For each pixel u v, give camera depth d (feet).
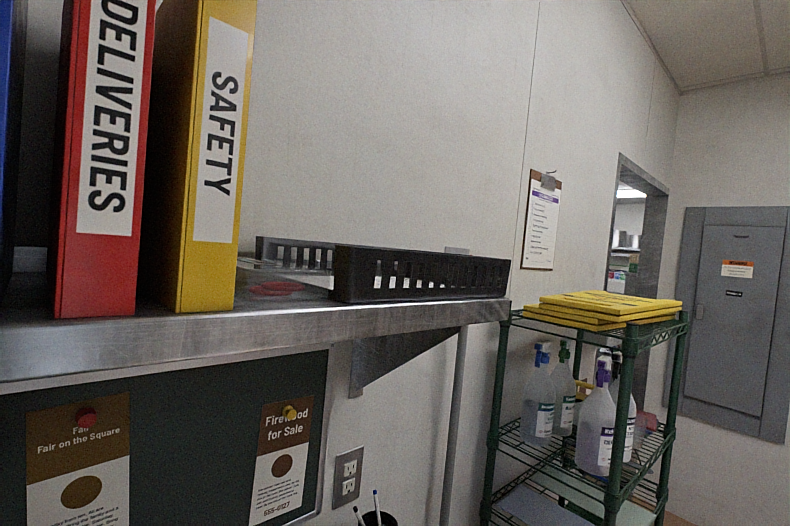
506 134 3.588
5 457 1.424
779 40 5.896
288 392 2.215
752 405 6.779
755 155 6.995
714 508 7.192
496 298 2.032
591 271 5.370
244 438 2.057
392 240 2.713
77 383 1.545
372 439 2.754
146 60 0.903
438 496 3.366
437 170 2.972
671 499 7.671
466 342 3.127
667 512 7.701
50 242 1.210
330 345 2.380
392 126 2.617
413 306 1.576
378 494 2.847
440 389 3.247
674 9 5.421
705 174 7.507
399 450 2.962
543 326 4.487
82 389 1.562
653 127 6.779
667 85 7.148
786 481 6.533
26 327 0.786
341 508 2.612
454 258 1.776
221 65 1.016
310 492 2.384
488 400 3.795
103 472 1.634
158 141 1.222
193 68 0.973
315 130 2.219
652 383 7.989
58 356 0.823
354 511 2.427
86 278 0.863
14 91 0.930
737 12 5.361
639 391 8.146
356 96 2.393
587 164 4.940
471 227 3.342
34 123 1.421
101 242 0.876
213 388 1.921
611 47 5.137
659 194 7.918
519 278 3.999
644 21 5.745
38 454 1.484
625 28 5.425
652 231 8.103
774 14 5.331
